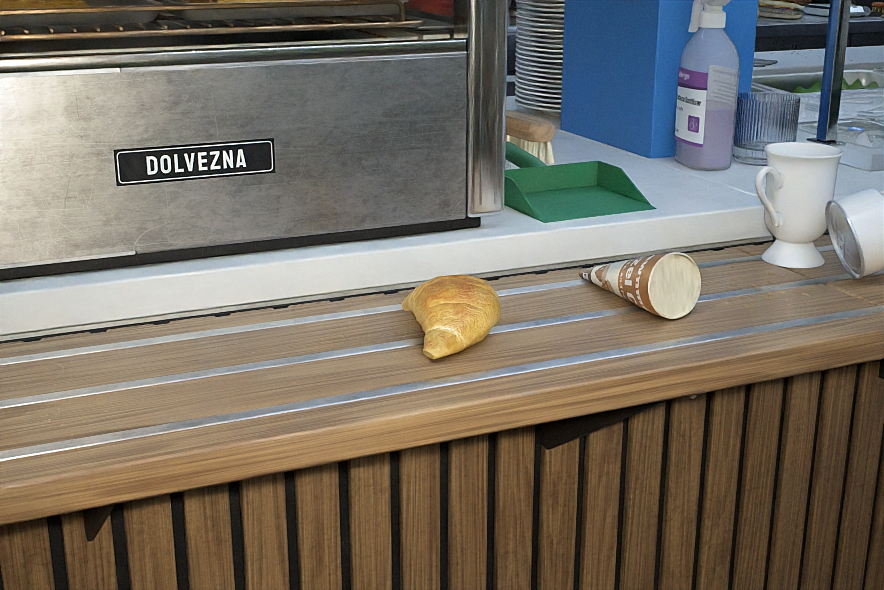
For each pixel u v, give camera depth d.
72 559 1.100
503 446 1.266
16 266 1.042
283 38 1.251
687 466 1.385
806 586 1.534
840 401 1.460
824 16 3.921
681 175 1.498
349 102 1.124
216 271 1.095
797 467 1.462
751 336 1.037
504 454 1.270
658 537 1.415
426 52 1.144
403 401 0.895
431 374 0.949
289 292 1.131
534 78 1.894
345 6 1.170
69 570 1.102
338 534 1.213
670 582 1.429
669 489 1.386
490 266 1.215
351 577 1.242
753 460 1.427
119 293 1.063
